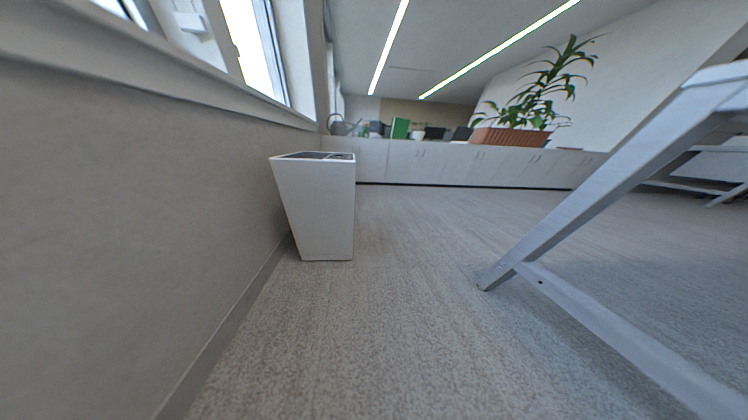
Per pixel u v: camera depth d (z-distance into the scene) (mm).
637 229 1275
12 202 154
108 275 217
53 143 175
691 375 250
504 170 2079
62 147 180
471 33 2458
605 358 450
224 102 392
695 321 569
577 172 2177
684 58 1633
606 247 998
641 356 285
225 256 420
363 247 865
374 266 736
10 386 155
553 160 2031
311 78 1188
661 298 655
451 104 6457
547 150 1936
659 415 356
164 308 283
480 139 1899
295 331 471
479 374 404
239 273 475
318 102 1519
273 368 393
